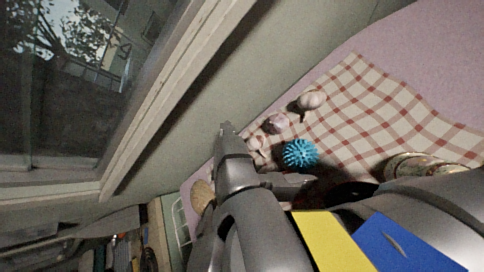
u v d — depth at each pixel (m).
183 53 0.160
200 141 0.368
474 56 0.139
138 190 0.438
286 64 0.273
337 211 0.090
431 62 0.163
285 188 0.110
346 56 0.229
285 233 0.055
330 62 0.245
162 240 0.471
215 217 0.076
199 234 0.229
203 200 0.334
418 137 0.160
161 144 0.290
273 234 0.054
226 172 0.094
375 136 0.187
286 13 0.180
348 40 0.233
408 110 0.169
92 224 0.394
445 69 0.154
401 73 0.181
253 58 0.219
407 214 0.055
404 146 0.166
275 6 0.165
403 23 0.188
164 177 0.455
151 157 0.313
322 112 0.237
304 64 0.305
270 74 0.275
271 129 0.258
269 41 0.206
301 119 0.257
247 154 0.106
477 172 0.052
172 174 0.468
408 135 0.166
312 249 0.050
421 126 0.160
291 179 0.121
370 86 0.201
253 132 0.319
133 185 0.388
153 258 0.457
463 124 0.137
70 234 0.469
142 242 0.539
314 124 0.241
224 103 0.281
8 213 0.219
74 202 0.305
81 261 0.649
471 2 0.146
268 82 0.295
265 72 0.263
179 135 0.296
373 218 0.058
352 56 0.224
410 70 0.176
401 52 0.185
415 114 0.164
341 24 0.251
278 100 0.296
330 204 0.192
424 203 0.056
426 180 0.062
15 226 0.261
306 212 0.069
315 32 0.236
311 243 0.053
